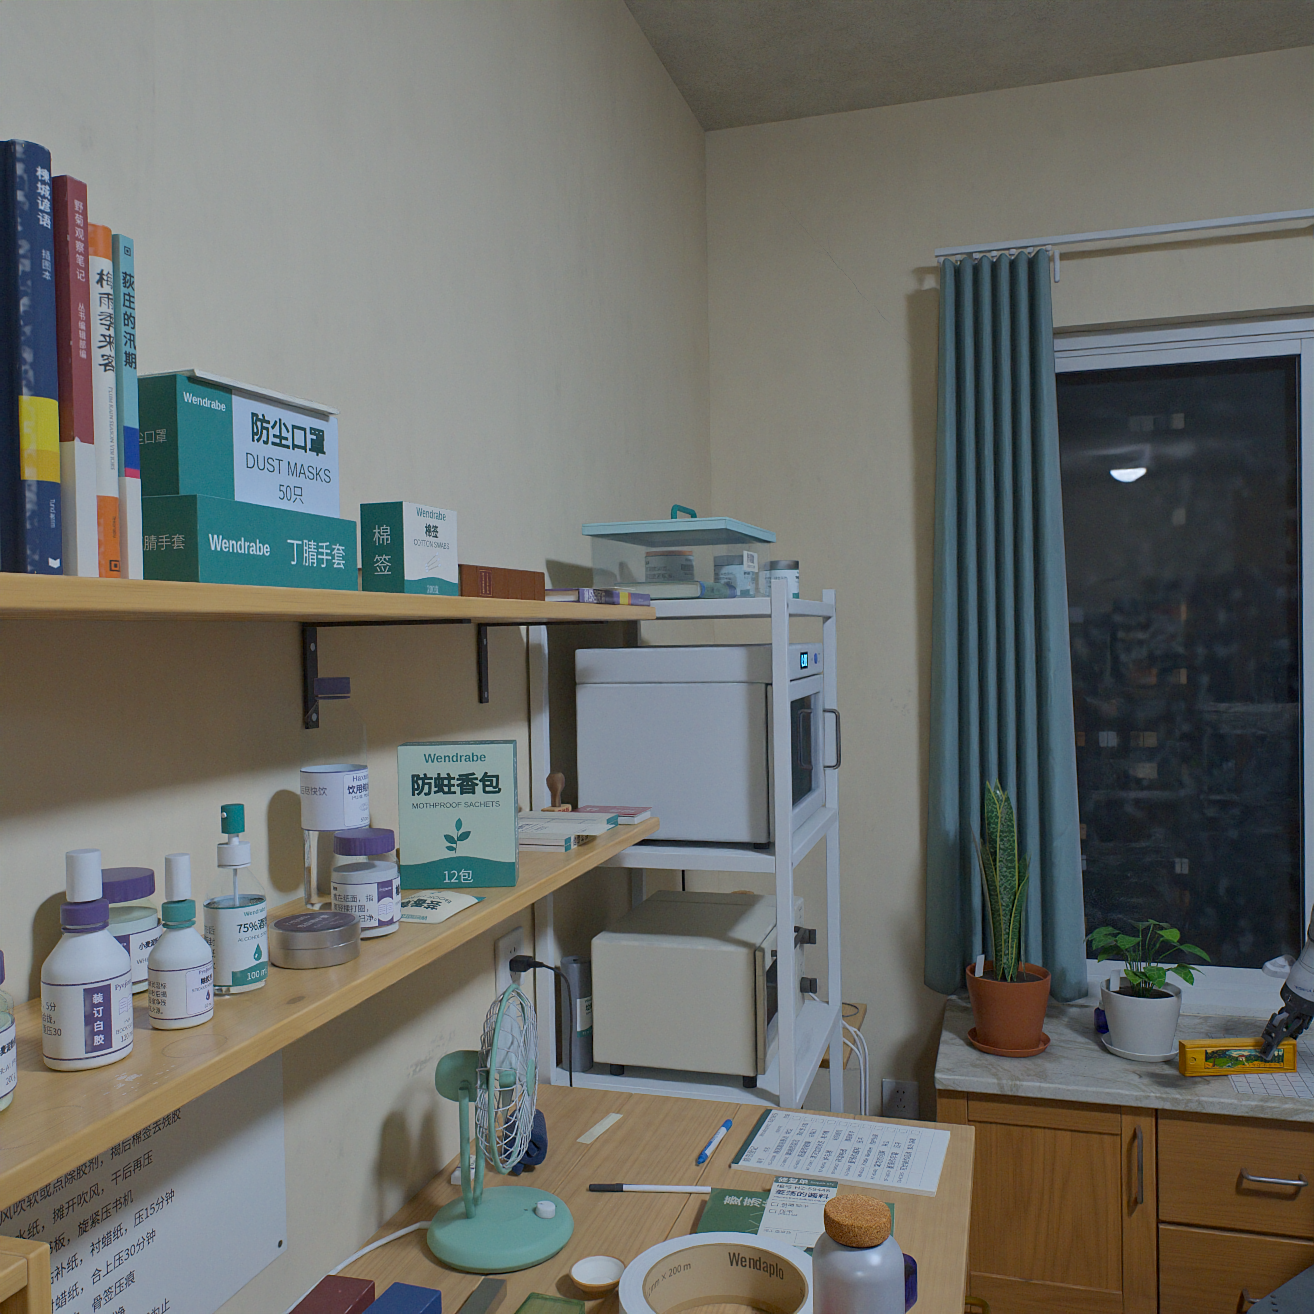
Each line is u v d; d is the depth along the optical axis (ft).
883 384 9.168
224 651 3.619
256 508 2.887
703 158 9.452
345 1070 4.244
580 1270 4.022
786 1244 3.871
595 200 6.947
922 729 9.148
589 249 6.837
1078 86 8.714
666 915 6.411
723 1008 5.752
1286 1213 7.084
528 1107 4.289
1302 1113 6.969
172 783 3.388
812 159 9.281
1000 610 8.761
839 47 8.180
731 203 9.474
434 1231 4.236
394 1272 4.111
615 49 7.339
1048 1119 7.454
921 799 9.163
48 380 2.159
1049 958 8.799
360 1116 4.337
